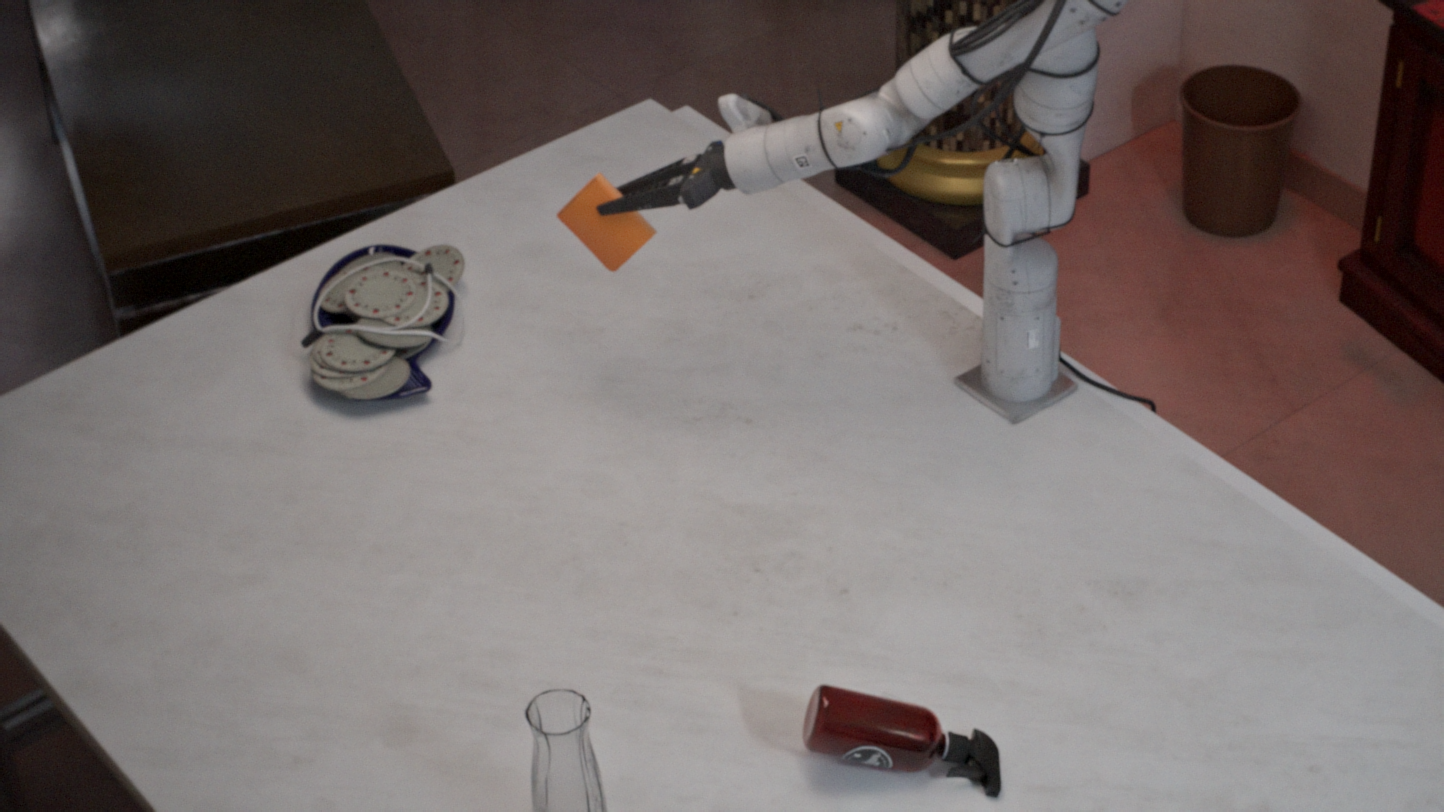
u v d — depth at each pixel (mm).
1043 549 3124
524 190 3695
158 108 4391
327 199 4172
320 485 3204
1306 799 2821
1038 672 2967
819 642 3001
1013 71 2930
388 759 2854
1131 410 3330
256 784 2823
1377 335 4654
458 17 5485
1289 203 4967
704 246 3591
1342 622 3033
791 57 5355
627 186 3097
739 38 5413
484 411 3315
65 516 3157
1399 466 4378
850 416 3311
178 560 3098
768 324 3456
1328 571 3099
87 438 3272
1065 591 3069
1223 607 3050
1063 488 3209
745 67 5325
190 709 2908
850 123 2893
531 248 3586
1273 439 4428
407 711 2911
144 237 4095
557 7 5514
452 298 3443
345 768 2843
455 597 3053
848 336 3438
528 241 3599
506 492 3196
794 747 2876
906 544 3129
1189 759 2866
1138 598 3061
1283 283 4770
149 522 3150
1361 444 4421
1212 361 4590
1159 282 4767
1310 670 2972
